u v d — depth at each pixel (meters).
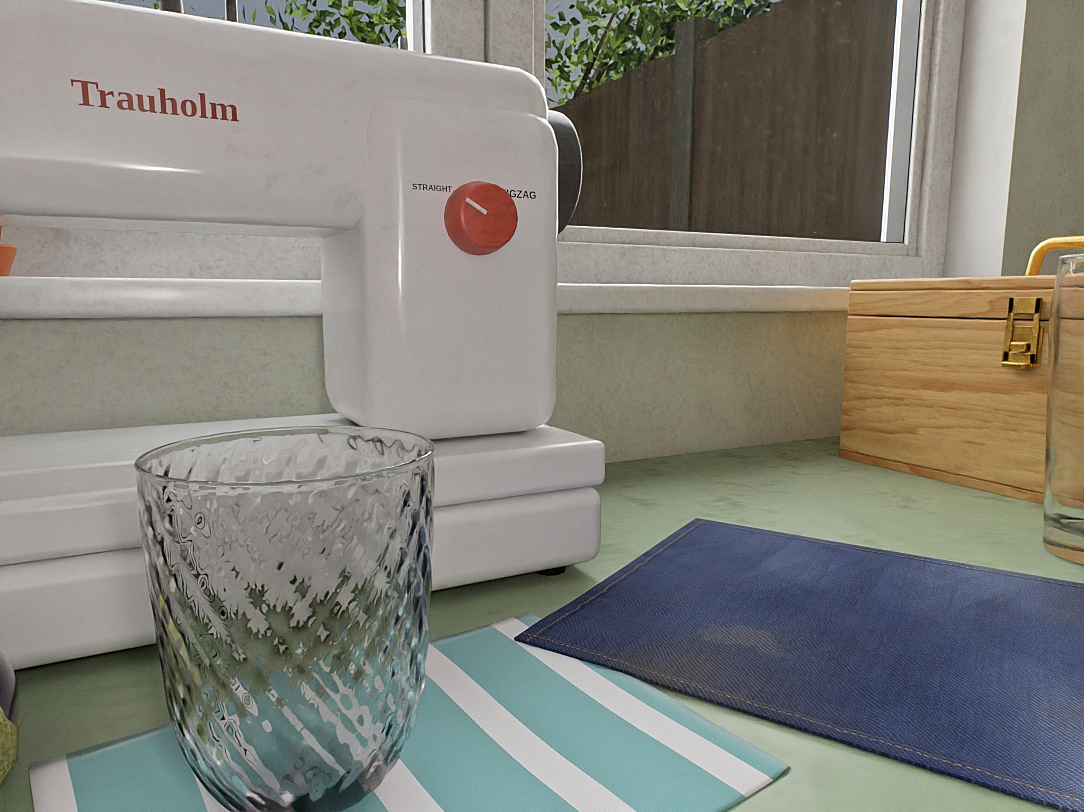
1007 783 0.232
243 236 0.597
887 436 0.666
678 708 0.274
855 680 0.294
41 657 0.290
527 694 0.284
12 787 0.232
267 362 0.547
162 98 0.313
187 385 0.524
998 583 0.394
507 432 0.415
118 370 0.503
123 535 0.297
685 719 0.267
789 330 0.787
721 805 0.223
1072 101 0.968
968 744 0.252
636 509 0.539
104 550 0.296
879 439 0.674
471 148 0.369
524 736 0.256
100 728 0.264
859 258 0.929
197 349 0.524
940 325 0.615
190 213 0.335
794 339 0.792
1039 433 0.552
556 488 0.390
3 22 0.286
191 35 0.317
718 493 0.583
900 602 0.369
